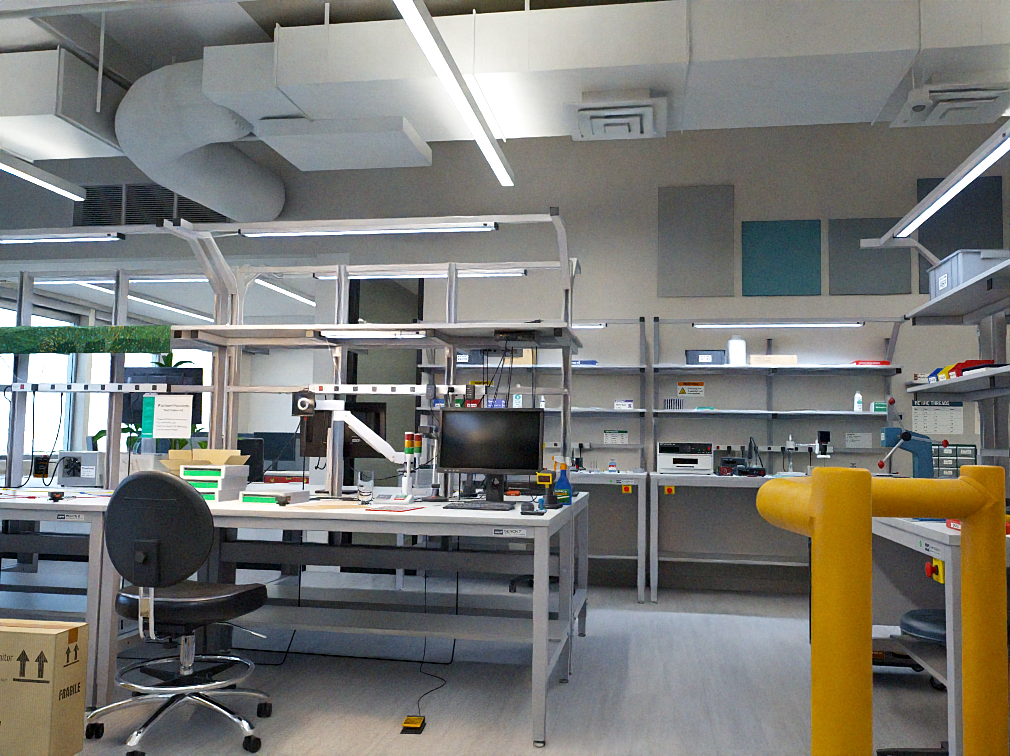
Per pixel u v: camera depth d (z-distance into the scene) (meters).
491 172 7.087
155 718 2.901
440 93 5.061
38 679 2.810
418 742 3.088
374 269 4.275
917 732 3.292
